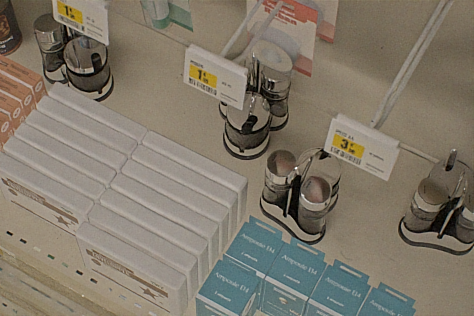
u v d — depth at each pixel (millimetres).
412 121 1340
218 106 1434
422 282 1287
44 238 1312
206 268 1251
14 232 1316
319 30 1044
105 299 1264
